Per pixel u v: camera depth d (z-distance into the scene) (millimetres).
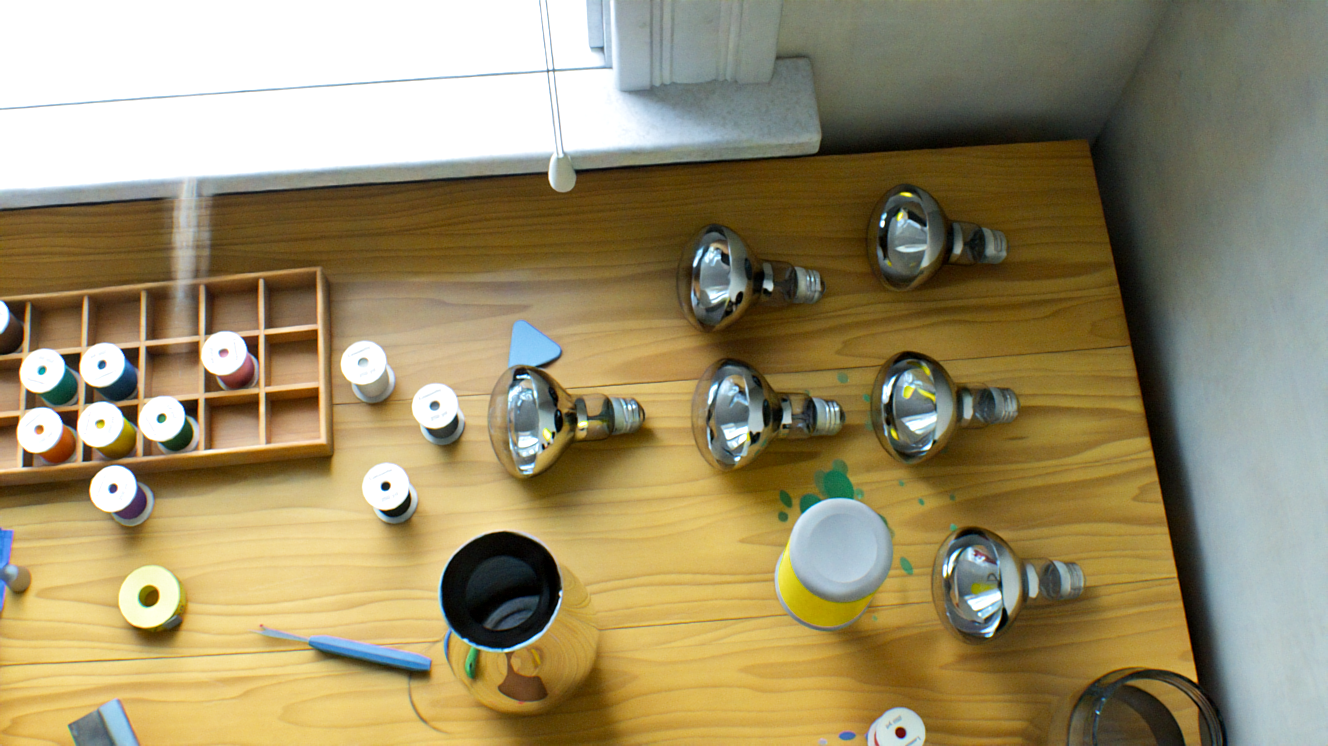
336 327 1136
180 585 1042
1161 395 1169
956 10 1083
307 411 1103
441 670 1032
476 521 1077
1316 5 870
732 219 1182
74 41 1126
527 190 1188
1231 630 1050
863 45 1117
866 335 1144
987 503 1091
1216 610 1077
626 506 1084
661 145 1087
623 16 1013
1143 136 1174
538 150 1083
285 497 1080
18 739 1002
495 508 1081
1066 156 1212
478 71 1108
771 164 1203
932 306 1155
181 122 1085
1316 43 873
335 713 1018
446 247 1166
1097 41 1139
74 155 1072
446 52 1115
